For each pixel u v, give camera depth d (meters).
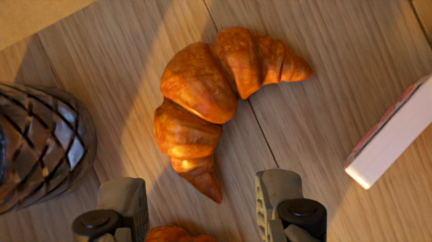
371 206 0.471
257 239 0.488
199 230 0.497
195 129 0.451
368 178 0.398
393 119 0.395
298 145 0.481
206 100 0.443
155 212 0.504
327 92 0.477
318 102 0.478
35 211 0.524
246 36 0.448
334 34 0.475
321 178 0.478
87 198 0.515
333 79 0.476
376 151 0.397
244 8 0.488
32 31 1.453
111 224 0.160
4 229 0.530
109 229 0.159
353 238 0.474
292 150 0.482
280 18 0.483
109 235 0.156
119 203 0.171
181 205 0.500
